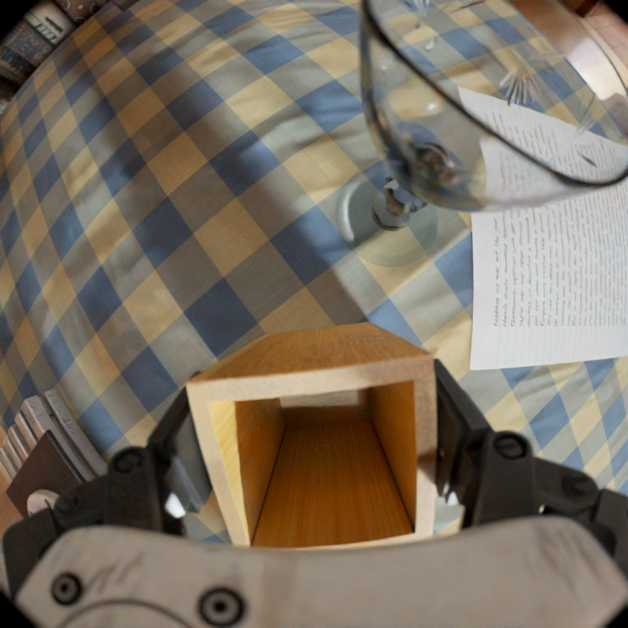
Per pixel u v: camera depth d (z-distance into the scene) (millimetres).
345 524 89
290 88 175
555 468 50
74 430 184
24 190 181
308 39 172
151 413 191
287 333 174
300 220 181
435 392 76
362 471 123
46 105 175
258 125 178
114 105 176
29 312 188
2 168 179
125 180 181
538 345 183
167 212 182
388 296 184
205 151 179
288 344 127
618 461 190
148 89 175
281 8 169
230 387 76
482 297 182
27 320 189
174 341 187
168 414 73
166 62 174
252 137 178
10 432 154
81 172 180
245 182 180
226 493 78
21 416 154
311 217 181
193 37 172
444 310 184
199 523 196
